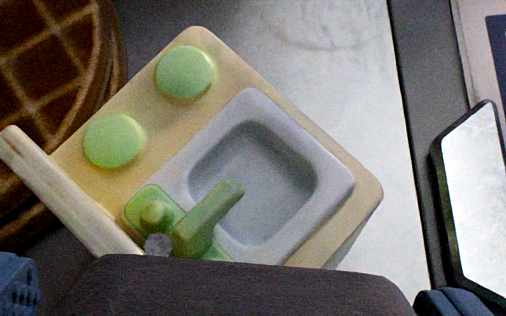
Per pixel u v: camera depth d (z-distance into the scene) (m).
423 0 0.318
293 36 0.320
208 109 0.210
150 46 0.322
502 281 0.267
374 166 0.299
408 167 0.298
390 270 0.285
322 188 0.197
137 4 0.329
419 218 0.291
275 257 0.191
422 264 0.286
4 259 0.120
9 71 0.278
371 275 0.053
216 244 0.193
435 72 0.307
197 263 0.052
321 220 0.195
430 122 0.300
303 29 0.321
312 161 0.199
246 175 0.212
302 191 0.209
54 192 0.166
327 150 0.201
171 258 0.053
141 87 0.213
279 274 0.051
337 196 0.196
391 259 0.287
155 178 0.200
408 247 0.288
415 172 0.295
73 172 0.206
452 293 0.123
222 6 0.326
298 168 0.209
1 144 0.172
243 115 0.204
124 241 0.162
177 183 0.199
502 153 0.283
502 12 0.312
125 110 0.211
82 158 0.207
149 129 0.209
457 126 0.288
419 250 0.287
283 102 0.209
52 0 0.288
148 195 0.198
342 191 0.196
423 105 0.302
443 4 0.317
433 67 0.308
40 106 0.273
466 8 0.314
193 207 0.181
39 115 0.272
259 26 0.322
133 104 0.211
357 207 0.198
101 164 0.203
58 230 0.297
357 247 0.289
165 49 0.216
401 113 0.306
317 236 0.196
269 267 0.053
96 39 0.281
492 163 0.282
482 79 0.303
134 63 0.319
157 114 0.210
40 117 0.271
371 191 0.200
